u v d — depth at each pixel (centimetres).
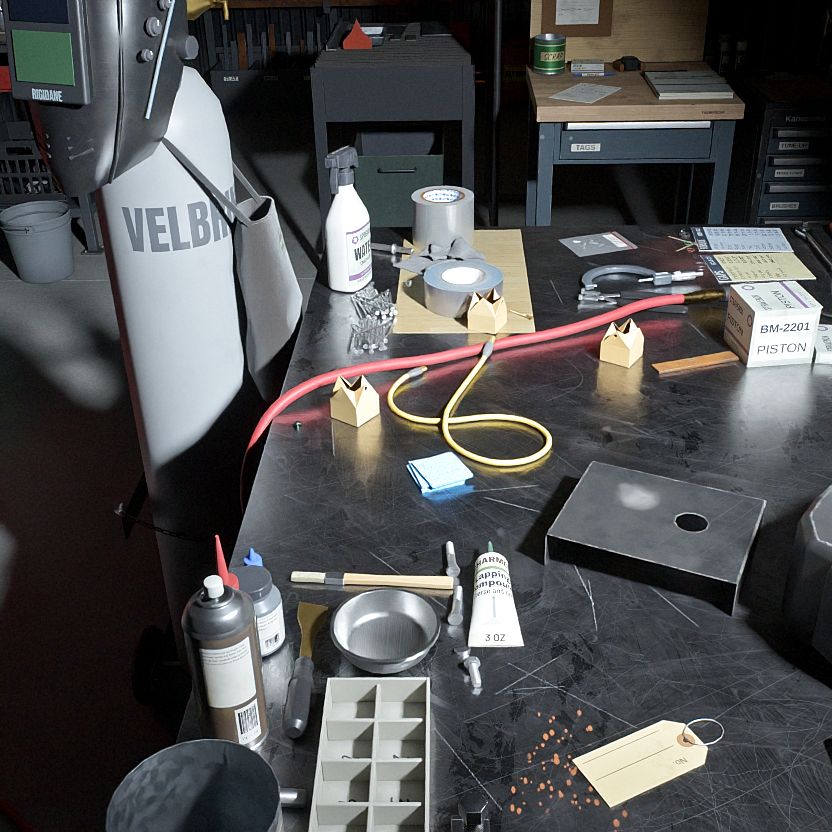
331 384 162.6
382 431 150.1
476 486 137.5
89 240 458.9
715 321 179.0
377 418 153.3
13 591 262.0
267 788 82.9
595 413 153.2
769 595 117.6
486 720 102.5
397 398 158.3
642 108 306.0
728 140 313.3
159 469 193.4
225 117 657.8
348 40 407.7
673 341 172.8
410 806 90.5
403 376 162.1
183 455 189.8
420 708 103.5
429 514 132.4
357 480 139.4
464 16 669.5
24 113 549.1
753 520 122.0
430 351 171.6
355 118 393.9
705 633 112.5
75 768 213.1
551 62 339.4
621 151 316.1
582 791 94.9
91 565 270.3
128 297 176.4
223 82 658.0
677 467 140.4
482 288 180.5
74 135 150.0
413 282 196.2
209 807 87.2
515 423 151.2
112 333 389.9
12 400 347.2
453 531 129.2
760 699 104.1
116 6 144.6
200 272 174.0
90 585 263.4
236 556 125.8
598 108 306.4
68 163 151.9
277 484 139.0
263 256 175.0
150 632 223.5
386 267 203.1
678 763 97.2
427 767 93.3
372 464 142.7
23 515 290.2
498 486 137.4
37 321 400.6
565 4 345.2
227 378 185.7
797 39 659.4
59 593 261.0
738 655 109.5
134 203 166.4
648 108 306.0
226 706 95.9
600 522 122.3
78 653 242.2
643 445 145.3
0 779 211.1
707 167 547.8
